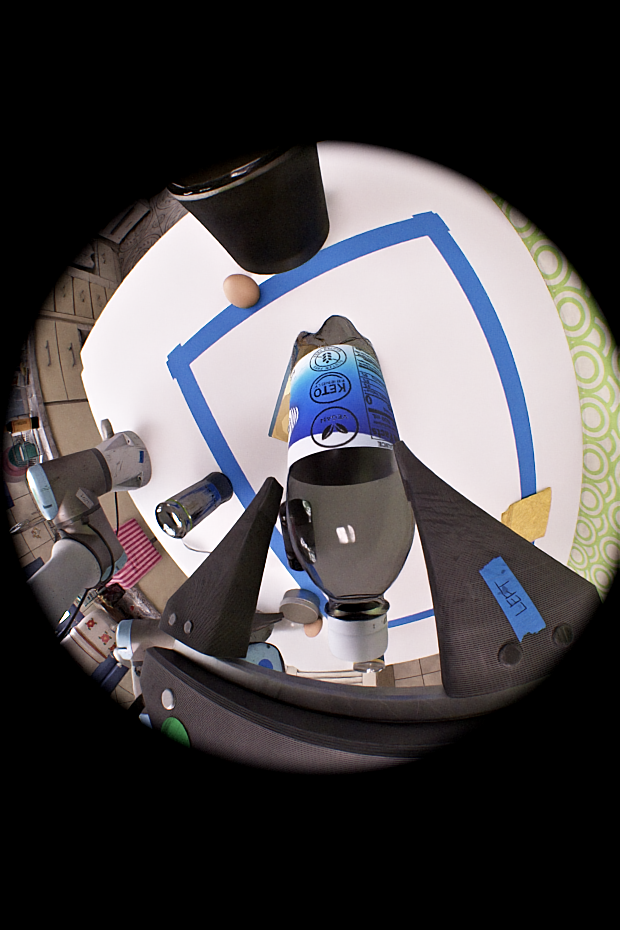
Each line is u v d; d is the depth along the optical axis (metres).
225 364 0.249
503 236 0.130
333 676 0.561
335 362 0.104
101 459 0.233
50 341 0.456
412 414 0.236
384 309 0.203
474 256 0.156
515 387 0.200
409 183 0.127
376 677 0.500
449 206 0.132
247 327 0.231
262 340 0.234
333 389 0.097
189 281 0.215
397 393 0.232
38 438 0.449
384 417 0.095
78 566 0.145
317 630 0.334
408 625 0.358
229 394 0.261
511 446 0.224
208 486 0.258
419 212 0.146
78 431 0.620
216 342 0.241
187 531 0.202
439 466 0.250
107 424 0.262
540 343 0.172
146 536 0.797
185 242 0.192
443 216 0.141
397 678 0.648
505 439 0.223
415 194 0.134
